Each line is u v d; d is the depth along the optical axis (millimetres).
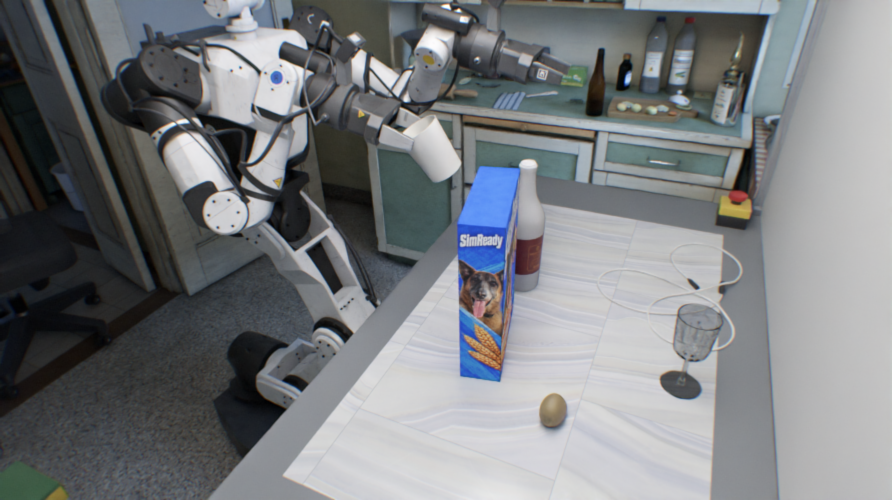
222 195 952
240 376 1733
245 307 2458
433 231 2460
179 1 2121
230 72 1028
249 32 1095
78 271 2761
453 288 1166
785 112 1265
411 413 880
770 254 1152
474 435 839
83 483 1713
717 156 1764
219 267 2622
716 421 847
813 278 801
